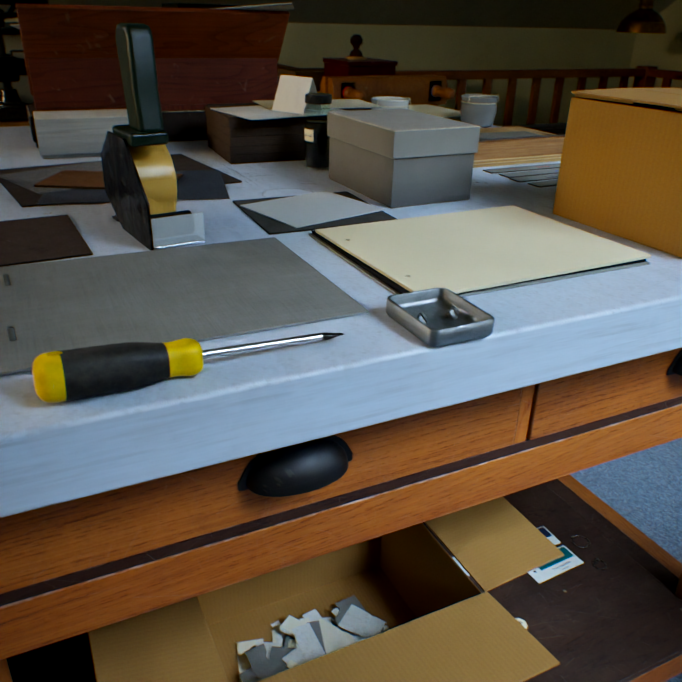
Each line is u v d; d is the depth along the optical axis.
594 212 0.802
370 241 0.709
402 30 4.282
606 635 1.097
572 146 0.813
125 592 0.545
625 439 0.769
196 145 1.248
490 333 0.519
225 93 1.282
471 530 1.017
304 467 0.542
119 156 0.709
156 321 0.527
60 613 0.526
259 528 0.581
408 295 0.560
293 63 4.064
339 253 0.691
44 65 1.144
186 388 0.441
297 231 0.764
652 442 0.796
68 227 0.753
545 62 4.848
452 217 0.803
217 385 0.445
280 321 0.534
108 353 0.419
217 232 0.756
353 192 0.943
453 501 0.680
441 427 0.625
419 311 0.555
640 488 1.670
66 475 0.414
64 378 0.404
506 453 0.686
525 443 0.693
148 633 0.824
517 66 4.759
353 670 0.790
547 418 0.688
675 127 0.690
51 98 1.168
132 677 0.763
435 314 0.551
